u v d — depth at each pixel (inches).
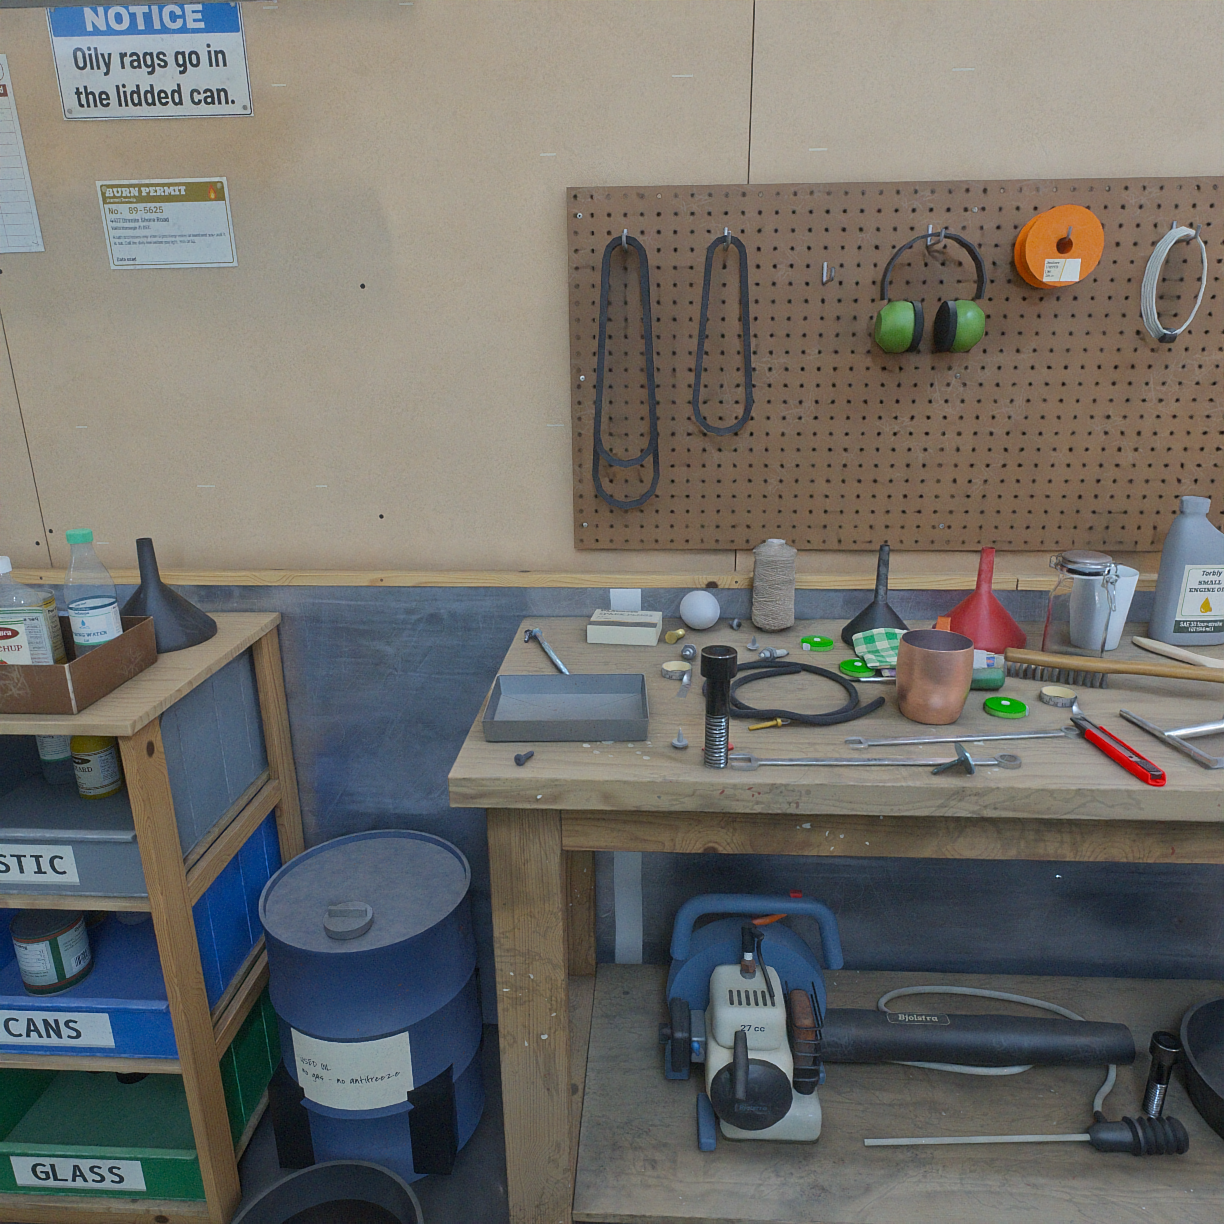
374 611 60.90
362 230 54.74
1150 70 50.09
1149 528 56.77
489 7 50.82
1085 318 53.25
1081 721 42.28
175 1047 51.22
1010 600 58.40
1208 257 51.93
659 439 56.68
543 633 56.88
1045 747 40.80
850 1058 55.94
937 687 42.11
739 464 56.89
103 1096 62.18
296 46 51.92
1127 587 51.36
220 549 61.38
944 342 51.52
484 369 56.86
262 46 52.01
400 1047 54.81
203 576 60.65
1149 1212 48.10
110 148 54.08
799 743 41.40
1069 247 50.45
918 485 56.71
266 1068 62.95
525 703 45.89
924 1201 48.81
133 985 57.10
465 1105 60.21
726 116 51.86
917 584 58.28
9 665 43.90
